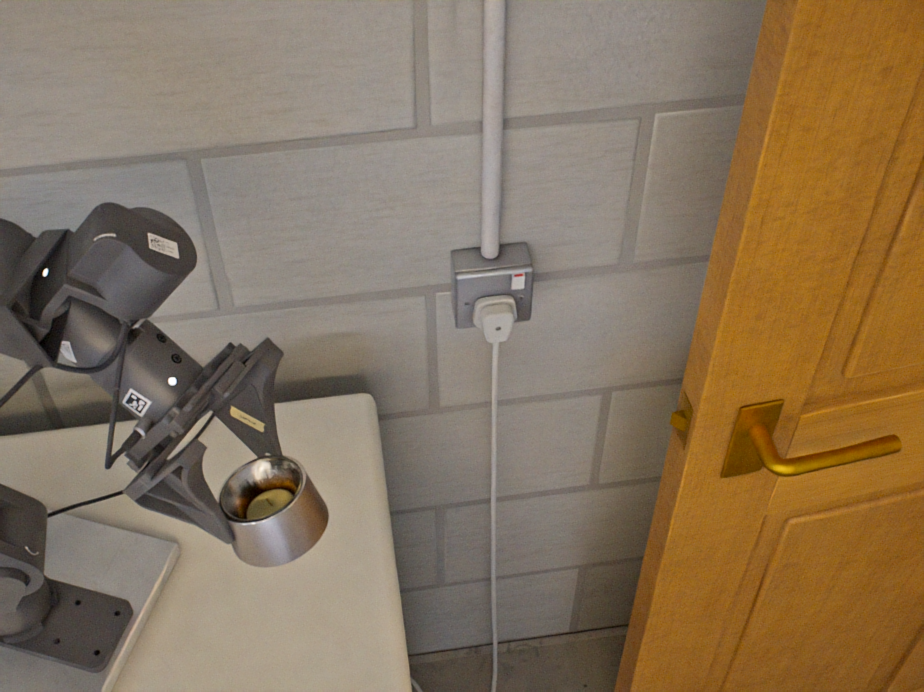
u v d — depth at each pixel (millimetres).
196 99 1078
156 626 1104
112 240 746
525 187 1223
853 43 754
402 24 1050
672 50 1117
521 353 1429
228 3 1008
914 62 780
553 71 1115
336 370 1400
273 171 1157
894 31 755
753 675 1547
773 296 935
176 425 785
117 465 1221
